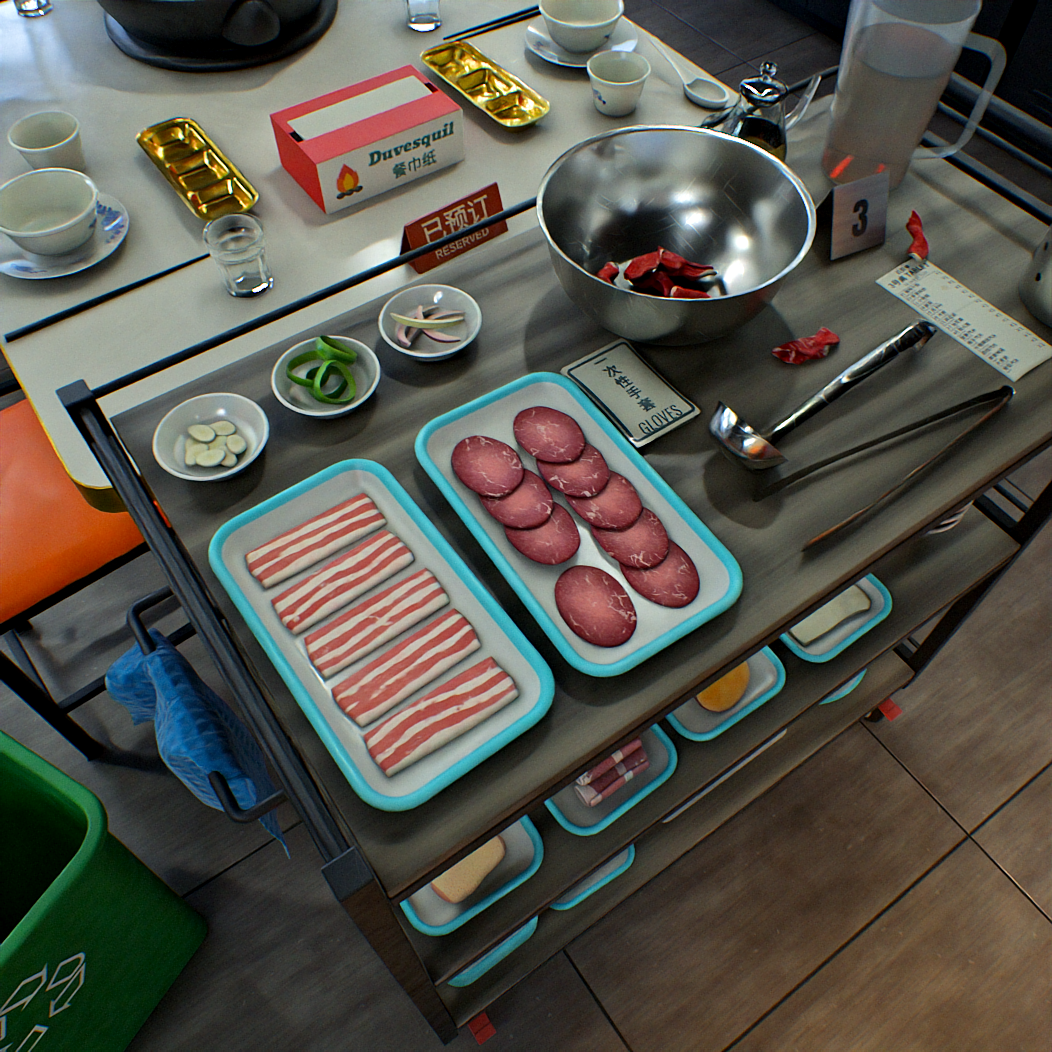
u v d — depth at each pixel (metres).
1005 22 2.177
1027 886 1.353
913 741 1.478
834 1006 1.263
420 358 0.742
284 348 0.768
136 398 0.882
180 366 0.906
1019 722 1.497
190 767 0.671
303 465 0.699
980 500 1.113
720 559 0.635
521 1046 1.233
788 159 0.921
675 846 1.226
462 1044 1.234
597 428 0.704
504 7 1.301
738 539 0.664
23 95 1.169
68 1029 1.043
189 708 0.666
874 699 1.346
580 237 0.809
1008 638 1.584
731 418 0.654
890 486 0.692
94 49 1.231
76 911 0.936
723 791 1.268
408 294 0.778
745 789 1.270
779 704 0.967
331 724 0.569
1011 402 0.740
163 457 0.679
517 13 1.283
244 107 1.157
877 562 0.678
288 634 0.612
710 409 0.734
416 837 0.543
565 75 1.204
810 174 0.908
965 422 0.728
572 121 1.145
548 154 1.106
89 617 1.594
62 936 0.934
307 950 1.298
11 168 1.083
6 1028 0.918
